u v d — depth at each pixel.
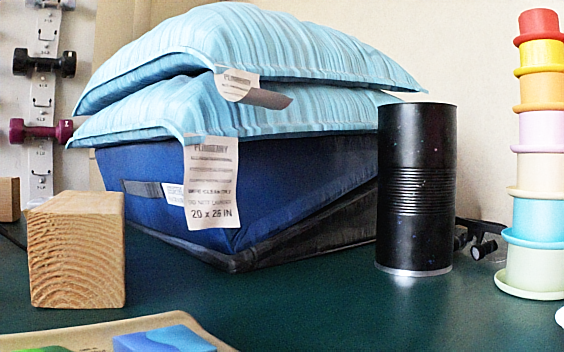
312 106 0.476
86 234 0.321
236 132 0.385
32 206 0.641
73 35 1.205
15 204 0.707
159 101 0.428
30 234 0.304
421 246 0.426
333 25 1.409
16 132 1.043
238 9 0.476
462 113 0.980
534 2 0.785
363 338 0.281
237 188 0.460
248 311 0.341
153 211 0.599
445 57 1.019
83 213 0.320
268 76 0.444
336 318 0.323
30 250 0.303
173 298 0.367
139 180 0.602
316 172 0.539
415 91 0.668
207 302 0.360
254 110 0.416
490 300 0.332
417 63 1.102
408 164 0.433
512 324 0.273
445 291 0.370
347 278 0.434
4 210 0.670
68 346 0.223
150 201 0.594
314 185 0.536
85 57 1.231
